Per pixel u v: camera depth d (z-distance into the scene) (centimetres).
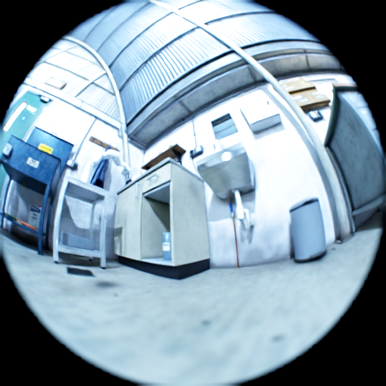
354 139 19.3
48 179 61.8
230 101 149.6
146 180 108.5
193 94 157.4
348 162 33.2
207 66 122.0
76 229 112.0
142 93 192.5
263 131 109.7
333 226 48.3
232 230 105.1
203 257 99.7
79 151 135.7
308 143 76.1
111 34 93.4
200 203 120.7
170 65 150.8
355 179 27.7
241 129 127.3
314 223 45.8
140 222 104.3
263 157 104.6
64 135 112.7
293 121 88.4
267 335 9.4
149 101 178.7
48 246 70.0
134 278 68.5
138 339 12.1
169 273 77.6
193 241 95.7
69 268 46.5
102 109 188.0
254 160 109.8
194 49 121.6
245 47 83.6
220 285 54.2
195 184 123.3
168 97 162.3
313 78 61.9
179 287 56.5
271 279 43.2
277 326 10.8
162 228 121.0
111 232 153.6
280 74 98.8
